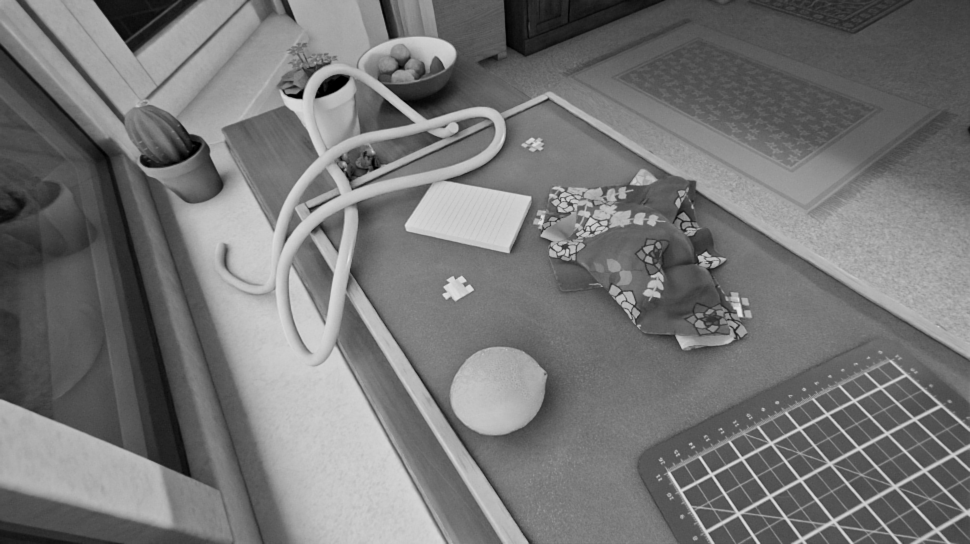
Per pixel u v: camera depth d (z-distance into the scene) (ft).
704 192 1.564
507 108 2.295
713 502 0.958
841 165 5.453
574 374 1.167
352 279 1.385
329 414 1.710
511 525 0.941
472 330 1.266
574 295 1.327
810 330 1.219
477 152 1.793
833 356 1.168
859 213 4.959
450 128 1.796
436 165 1.752
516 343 1.233
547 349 1.217
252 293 2.042
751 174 5.423
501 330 1.262
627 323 1.258
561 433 1.072
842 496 0.957
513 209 1.533
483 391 0.943
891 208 4.985
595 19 8.073
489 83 2.466
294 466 1.594
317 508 1.505
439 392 1.152
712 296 1.273
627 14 8.483
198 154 2.367
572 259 1.320
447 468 1.191
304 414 1.715
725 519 0.937
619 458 1.030
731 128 6.037
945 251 4.573
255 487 1.557
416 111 2.317
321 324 1.974
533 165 1.724
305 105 1.833
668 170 1.649
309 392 1.771
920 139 5.725
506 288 1.354
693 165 5.608
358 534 1.451
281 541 1.450
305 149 2.148
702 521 0.936
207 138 2.954
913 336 1.196
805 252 1.374
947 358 1.154
